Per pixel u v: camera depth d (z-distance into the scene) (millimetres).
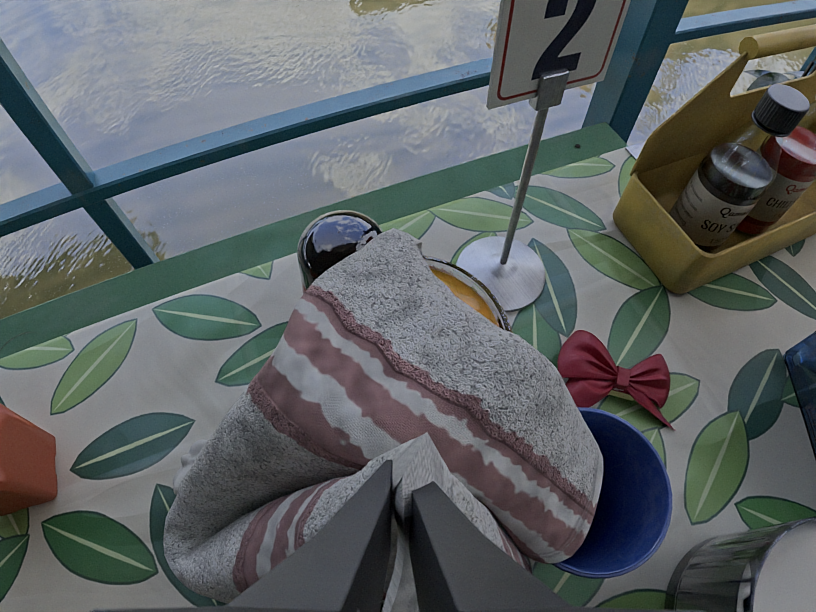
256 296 368
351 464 156
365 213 801
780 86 268
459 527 86
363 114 816
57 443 309
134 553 275
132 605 260
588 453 179
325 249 255
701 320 355
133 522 284
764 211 361
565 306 362
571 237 396
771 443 305
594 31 209
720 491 291
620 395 317
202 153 750
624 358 340
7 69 525
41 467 282
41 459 285
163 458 305
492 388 148
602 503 261
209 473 186
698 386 328
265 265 384
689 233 354
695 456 303
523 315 358
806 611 190
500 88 218
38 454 283
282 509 165
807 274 376
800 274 376
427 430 143
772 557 203
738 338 347
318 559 75
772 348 342
